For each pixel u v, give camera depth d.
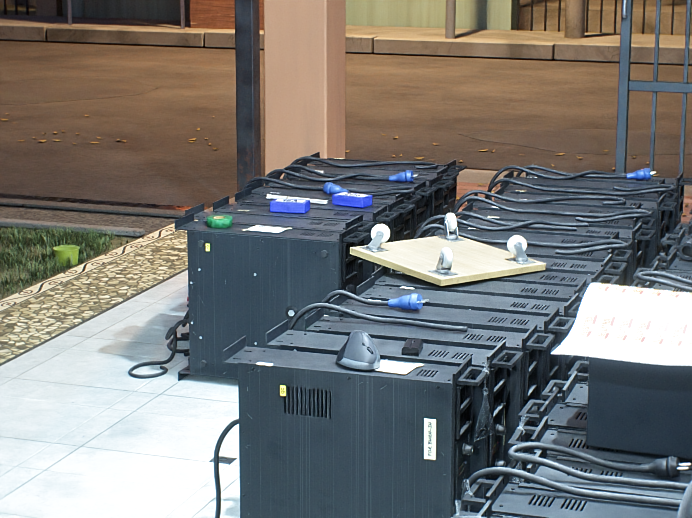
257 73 7.126
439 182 5.724
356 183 5.716
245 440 3.601
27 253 6.825
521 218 5.136
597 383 2.988
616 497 2.761
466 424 3.528
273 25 7.126
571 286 4.275
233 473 4.282
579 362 3.559
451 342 3.735
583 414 3.239
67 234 7.026
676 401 2.939
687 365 2.918
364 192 5.522
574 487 2.844
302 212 5.193
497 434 3.637
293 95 7.164
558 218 5.138
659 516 2.708
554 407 3.273
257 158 7.199
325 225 5.024
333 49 7.157
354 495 3.545
